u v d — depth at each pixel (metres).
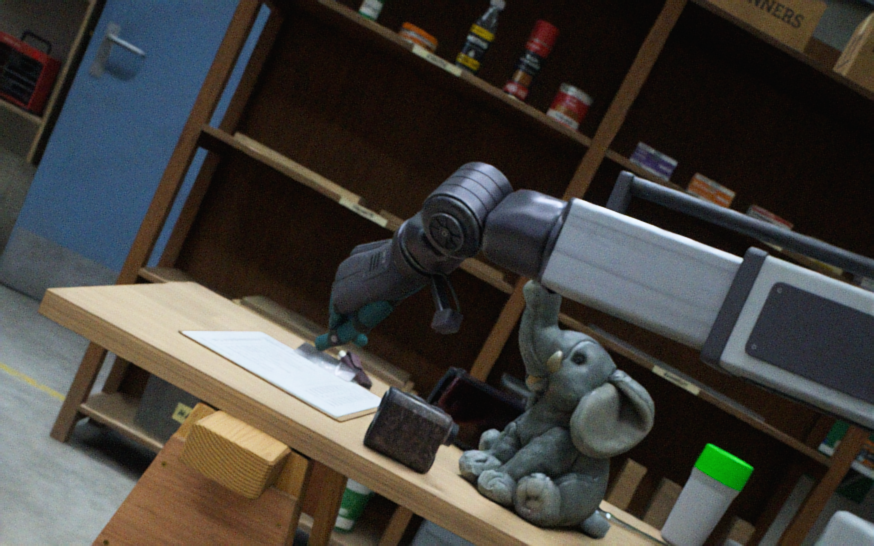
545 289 1.002
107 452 3.212
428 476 1.297
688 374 3.229
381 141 3.165
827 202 3.088
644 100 3.075
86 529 2.626
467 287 3.233
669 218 3.138
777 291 0.886
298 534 3.391
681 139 3.088
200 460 1.137
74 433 3.222
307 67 3.139
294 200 3.224
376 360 3.147
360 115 3.154
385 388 1.759
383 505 3.401
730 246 3.139
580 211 0.959
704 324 0.919
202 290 1.757
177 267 3.299
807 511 2.940
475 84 2.779
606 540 1.489
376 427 1.262
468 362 3.281
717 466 1.677
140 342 1.217
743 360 0.900
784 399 3.219
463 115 3.128
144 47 4.243
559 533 1.372
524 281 2.878
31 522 2.508
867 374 0.860
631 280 0.943
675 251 0.927
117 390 3.353
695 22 2.838
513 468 1.343
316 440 1.223
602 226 0.952
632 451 3.293
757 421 2.898
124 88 4.281
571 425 1.310
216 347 1.355
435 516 1.229
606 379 1.326
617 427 1.345
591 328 3.074
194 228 3.269
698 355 3.214
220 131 2.871
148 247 2.949
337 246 3.242
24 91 4.642
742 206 3.112
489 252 1.013
